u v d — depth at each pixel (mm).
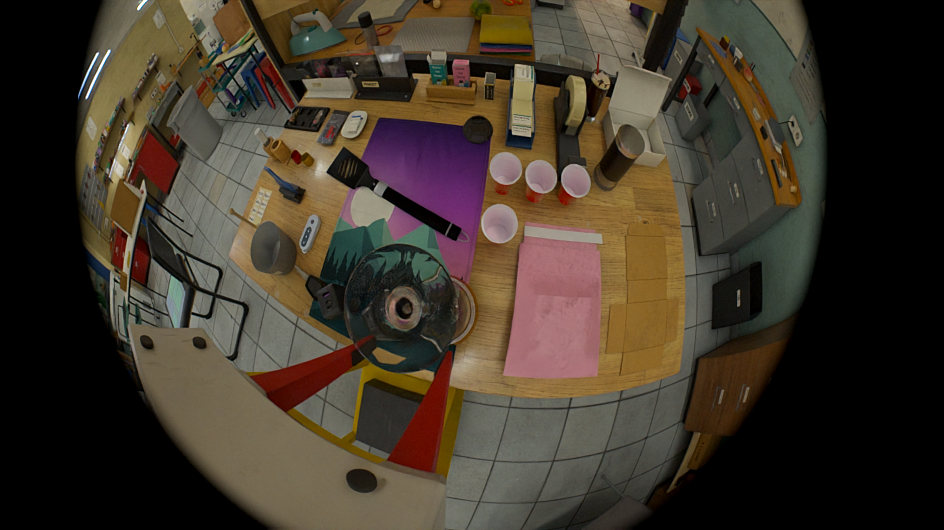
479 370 254
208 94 2382
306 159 449
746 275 392
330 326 296
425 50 663
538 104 483
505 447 577
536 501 325
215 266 1016
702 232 798
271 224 345
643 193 349
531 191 347
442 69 466
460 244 354
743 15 487
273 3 529
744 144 501
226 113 2148
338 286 296
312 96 588
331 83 561
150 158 1210
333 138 488
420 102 521
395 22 791
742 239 525
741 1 458
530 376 219
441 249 353
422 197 402
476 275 328
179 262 636
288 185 391
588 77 516
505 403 710
